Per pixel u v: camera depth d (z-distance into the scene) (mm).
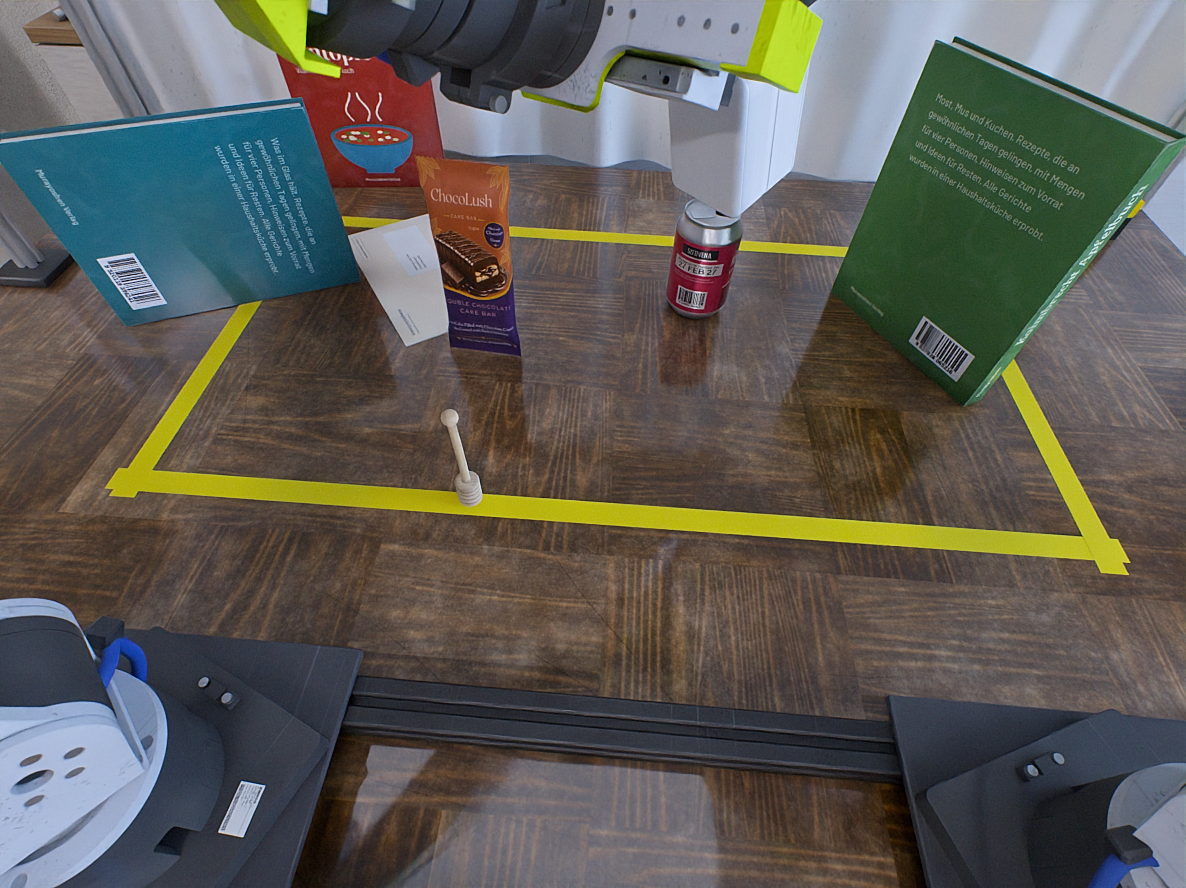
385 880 341
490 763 379
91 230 550
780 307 671
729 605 449
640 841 355
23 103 1329
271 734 341
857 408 577
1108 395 595
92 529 478
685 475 523
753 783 375
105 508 491
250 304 655
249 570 459
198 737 313
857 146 817
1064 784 333
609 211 789
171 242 582
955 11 703
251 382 583
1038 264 475
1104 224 426
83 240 553
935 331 581
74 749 226
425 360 607
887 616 446
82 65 986
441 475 518
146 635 374
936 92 504
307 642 425
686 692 409
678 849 353
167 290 615
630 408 571
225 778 326
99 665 290
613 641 430
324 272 660
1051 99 430
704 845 355
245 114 525
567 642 429
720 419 565
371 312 652
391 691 377
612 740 361
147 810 270
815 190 834
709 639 432
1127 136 398
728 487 516
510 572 462
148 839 277
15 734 209
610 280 696
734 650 428
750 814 365
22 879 244
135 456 524
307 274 655
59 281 674
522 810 364
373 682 380
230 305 651
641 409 571
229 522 485
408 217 771
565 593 452
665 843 355
